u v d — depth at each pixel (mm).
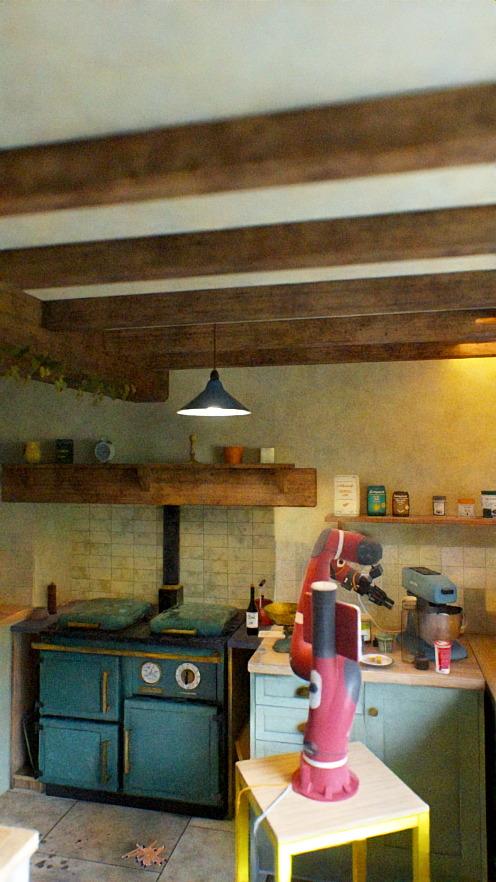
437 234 1274
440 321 2167
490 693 2089
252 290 1845
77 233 1420
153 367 2925
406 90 872
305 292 1807
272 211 1297
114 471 3206
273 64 814
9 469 3353
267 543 3422
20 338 1890
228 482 3058
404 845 2268
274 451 3030
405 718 2286
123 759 2845
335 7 712
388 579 2867
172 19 731
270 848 2439
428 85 861
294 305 1813
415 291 1733
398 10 717
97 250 1457
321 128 900
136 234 1427
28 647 3211
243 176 942
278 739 2386
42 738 2943
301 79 847
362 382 2944
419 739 2271
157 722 2806
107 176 979
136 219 1338
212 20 732
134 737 2829
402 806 1668
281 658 2426
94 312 1966
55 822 2786
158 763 2797
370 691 2312
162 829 2732
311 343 2282
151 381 2941
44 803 2940
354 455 2938
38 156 1010
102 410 3259
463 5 709
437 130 861
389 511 2888
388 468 2898
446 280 1714
